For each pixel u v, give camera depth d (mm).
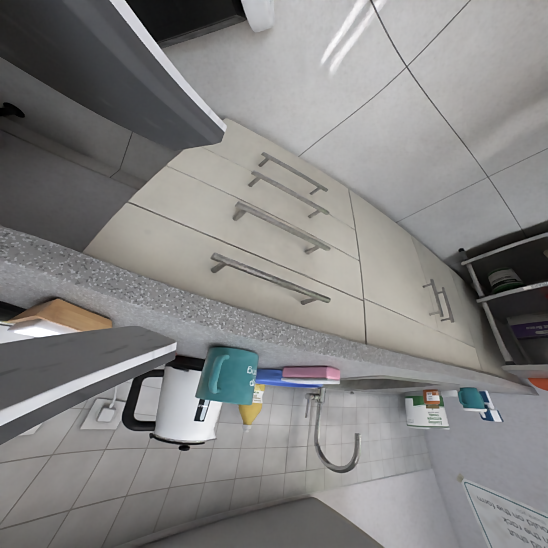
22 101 739
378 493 917
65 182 809
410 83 599
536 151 729
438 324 744
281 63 586
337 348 363
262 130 796
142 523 514
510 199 914
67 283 204
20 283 221
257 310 365
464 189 911
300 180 660
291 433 837
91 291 214
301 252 495
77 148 877
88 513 481
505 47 536
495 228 1083
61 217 747
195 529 557
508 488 999
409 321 625
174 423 421
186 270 329
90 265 219
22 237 190
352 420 1033
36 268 187
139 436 578
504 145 721
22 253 185
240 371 328
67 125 792
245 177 518
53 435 495
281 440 799
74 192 815
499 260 1118
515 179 827
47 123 793
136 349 59
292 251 480
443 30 516
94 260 224
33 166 766
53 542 451
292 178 640
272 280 356
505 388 845
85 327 257
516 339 1165
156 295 249
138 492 528
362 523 819
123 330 71
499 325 1312
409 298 692
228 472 649
